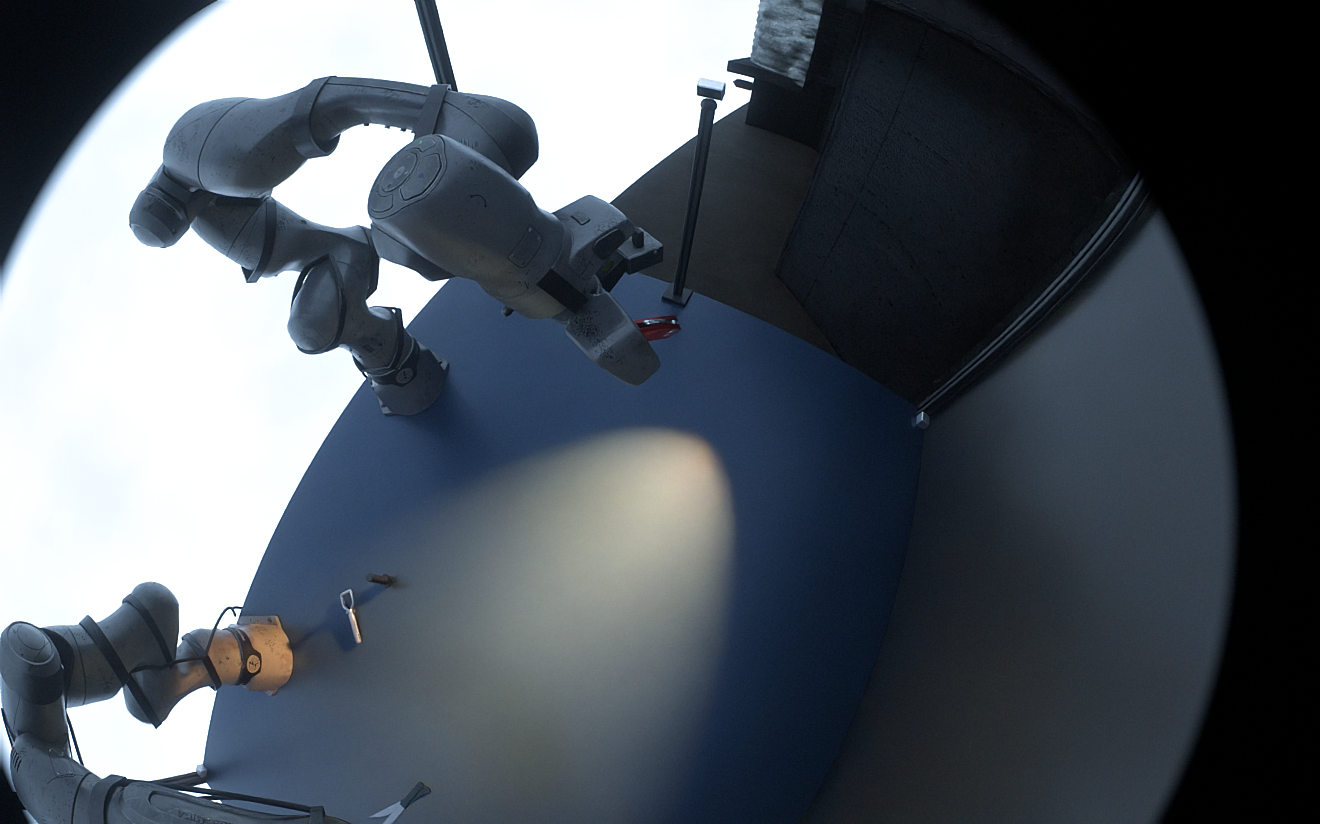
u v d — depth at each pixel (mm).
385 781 568
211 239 251
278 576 682
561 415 749
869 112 705
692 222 606
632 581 660
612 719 599
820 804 506
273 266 345
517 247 225
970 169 508
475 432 747
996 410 453
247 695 607
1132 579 115
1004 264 626
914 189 801
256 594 672
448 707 610
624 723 596
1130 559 124
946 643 431
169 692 319
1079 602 197
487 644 639
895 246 1076
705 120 391
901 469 696
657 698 606
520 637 641
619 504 697
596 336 321
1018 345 389
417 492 718
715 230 2074
